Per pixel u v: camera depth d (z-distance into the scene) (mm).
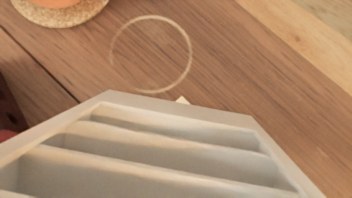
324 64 1080
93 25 287
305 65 284
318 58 1085
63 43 282
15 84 271
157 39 286
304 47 1094
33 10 283
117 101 144
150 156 109
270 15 1120
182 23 290
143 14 291
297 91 278
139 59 280
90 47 282
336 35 1109
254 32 291
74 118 106
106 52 281
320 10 361
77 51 280
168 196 80
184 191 79
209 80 278
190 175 80
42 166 80
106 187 80
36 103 268
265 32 291
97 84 273
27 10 283
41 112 266
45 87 271
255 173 109
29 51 279
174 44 285
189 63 281
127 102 146
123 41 284
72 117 105
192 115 143
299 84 279
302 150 265
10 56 277
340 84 1064
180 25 290
